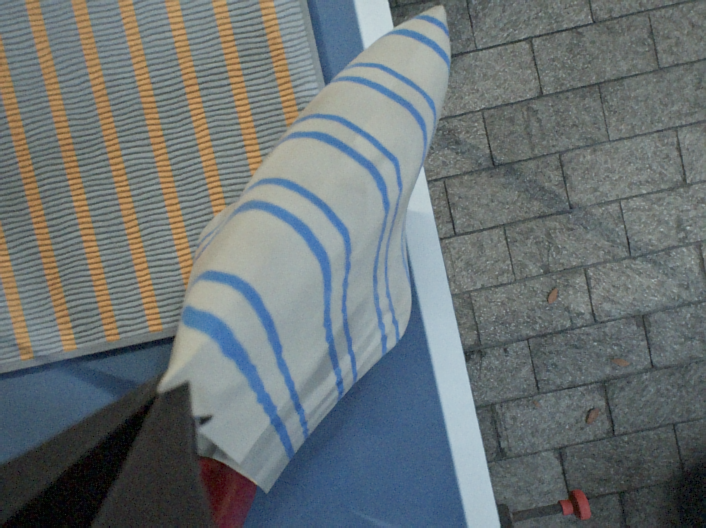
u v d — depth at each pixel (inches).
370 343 10.23
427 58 8.21
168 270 12.63
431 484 12.86
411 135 7.55
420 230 12.60
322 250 6.00
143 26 12.38
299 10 12.29
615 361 42.46
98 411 3.90
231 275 5.05
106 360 12.90
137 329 12.71
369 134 7.07
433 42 8.34
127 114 12.48
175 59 12.40
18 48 12.47
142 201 12.57
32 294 12.73
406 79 7.87
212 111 12.44
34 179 12.60
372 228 7.06
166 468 3.17
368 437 12.85
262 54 12.35
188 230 12.57
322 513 12.96
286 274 5.49
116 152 12.53
